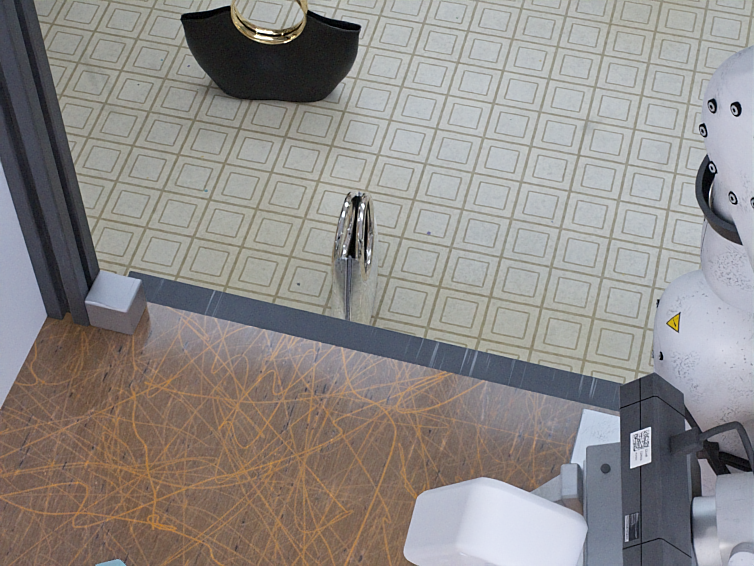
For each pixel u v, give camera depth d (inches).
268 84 99.65
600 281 92.04
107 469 49.97
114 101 101.14
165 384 51.90
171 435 50.71
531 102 100.72
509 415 51.05
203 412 51.23
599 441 49.85
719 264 35.28
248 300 54.09
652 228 94.40
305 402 51.42
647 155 97.92
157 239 94.25
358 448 50.35
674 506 33.18
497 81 101.87
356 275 84.34
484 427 50.78
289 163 97.79
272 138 99.06
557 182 96.65
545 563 34.73
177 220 95.12
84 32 105.00
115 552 48.20
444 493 36.97
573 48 103.63
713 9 105.77
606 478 36.85
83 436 50.72
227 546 48.29
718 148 28.18
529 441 50.45
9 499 49.34
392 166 97.56
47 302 52.77
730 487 35.03
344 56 97.82
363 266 84.29
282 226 94.76
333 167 97.56
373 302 88.69
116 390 51.77
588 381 51.95
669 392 34.83
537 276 92.30
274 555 48.09
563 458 50.06
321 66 98.42
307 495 49.34
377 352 52.73
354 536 48.46
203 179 97.07
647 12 105.64
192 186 96.74
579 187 96.39
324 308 91.05
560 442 50.41
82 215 50.42
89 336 53.09
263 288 91.97
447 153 98.16
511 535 34.62
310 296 91.58
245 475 49.79
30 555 48.16
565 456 50.10
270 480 49.68
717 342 37.57
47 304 52.87
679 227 94.43
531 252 93.38
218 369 52.24
